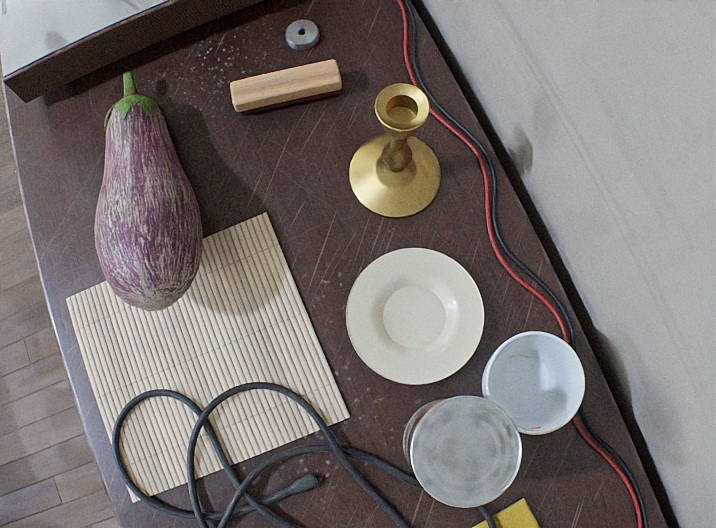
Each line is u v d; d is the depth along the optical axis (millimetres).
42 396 1350
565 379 496
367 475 510
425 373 516
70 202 566
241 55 605
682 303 397
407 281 541
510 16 471
